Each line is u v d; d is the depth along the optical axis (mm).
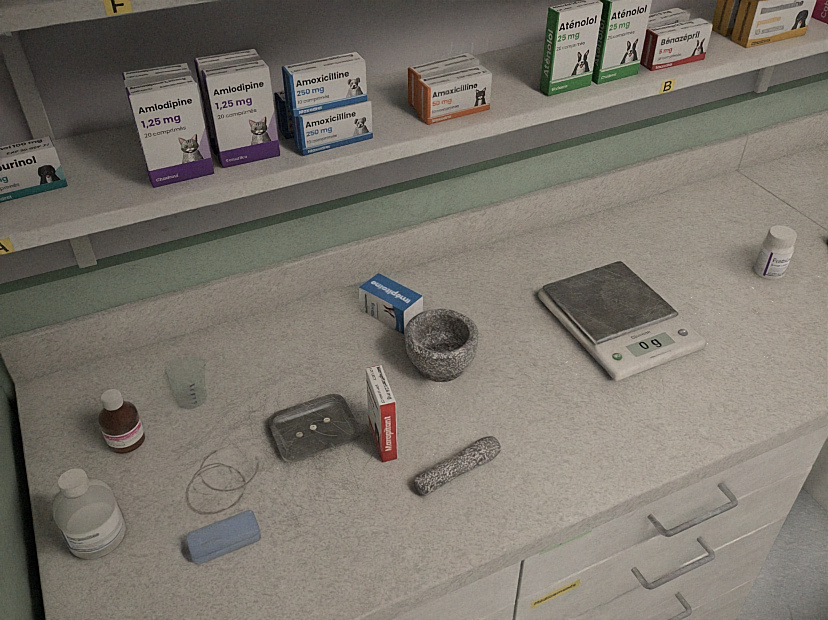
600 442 1119
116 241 1158
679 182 1600
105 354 1244
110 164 972
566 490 1058
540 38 1269
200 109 900
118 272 1189
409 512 1032
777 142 1660
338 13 1099
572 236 1488
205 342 1274
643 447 1112
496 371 1224
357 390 1194
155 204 913
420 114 1054
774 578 1955
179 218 1180
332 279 1354
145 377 1216
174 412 1163
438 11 1163
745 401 1177
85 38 979
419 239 1386
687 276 1398
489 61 1193
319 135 980
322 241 1320
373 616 938
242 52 940
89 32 977
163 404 1174
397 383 1205
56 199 914
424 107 1037
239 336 1284
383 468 1085
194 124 907
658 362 1215
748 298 1353
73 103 1018
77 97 1016
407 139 1018
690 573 1371
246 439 1124
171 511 1035
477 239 1448
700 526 1266
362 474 1078
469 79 1033
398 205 1345
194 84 880
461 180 1372
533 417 1154
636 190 1558
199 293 1252
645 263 1426
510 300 1350
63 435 1131
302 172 972
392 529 1014
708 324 1304
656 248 1459
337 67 940
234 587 955
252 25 1057
